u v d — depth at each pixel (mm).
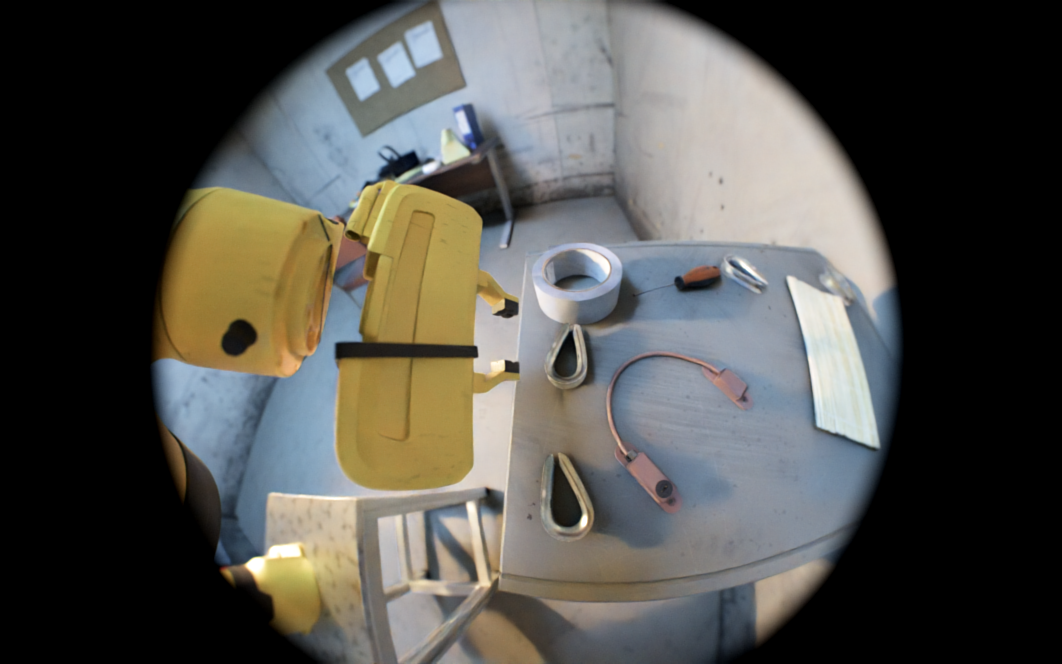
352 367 76
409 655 191
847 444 102
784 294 208
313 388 1379
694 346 210
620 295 268
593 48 772
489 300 177
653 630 397
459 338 126
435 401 109
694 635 340
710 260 267
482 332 1236
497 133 1391
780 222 310
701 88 358
